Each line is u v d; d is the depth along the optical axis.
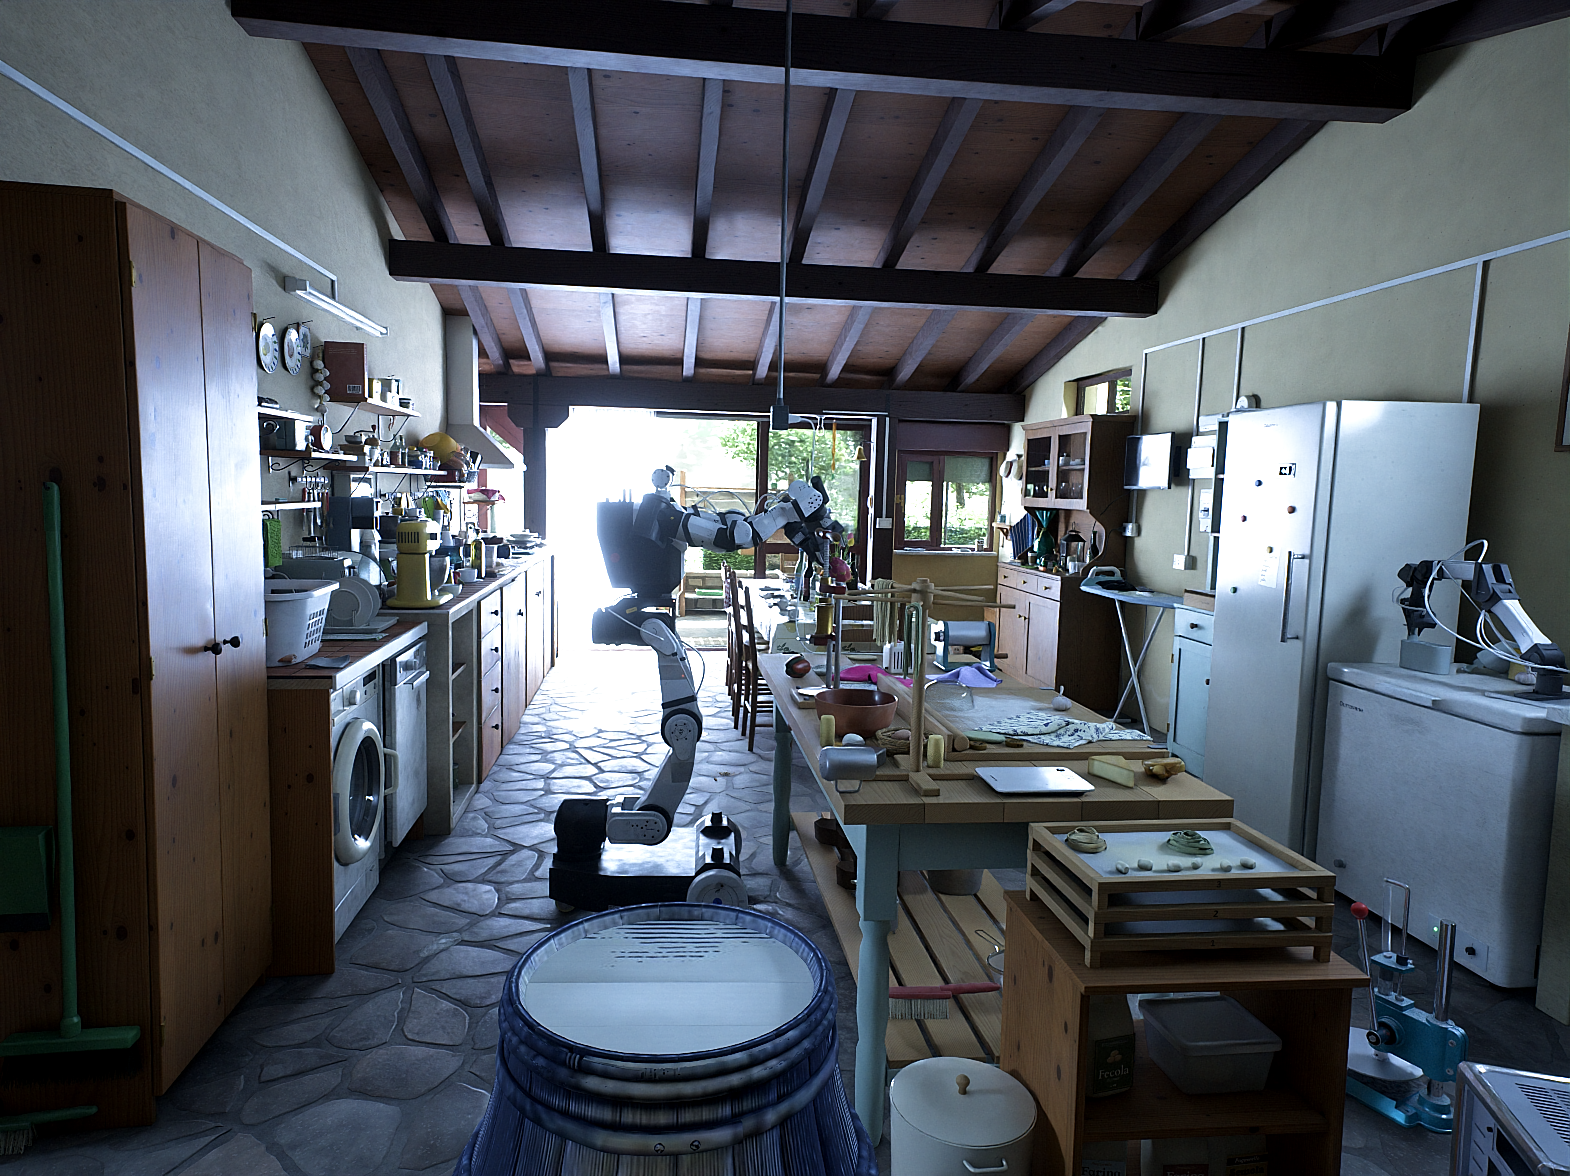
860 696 2.669
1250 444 3.993
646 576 3.226
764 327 7.266
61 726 2.080
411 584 3.909
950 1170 1.751
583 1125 1.011
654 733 5.709
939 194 5.457
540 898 3.428
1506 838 2.893
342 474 4.667
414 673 3.697
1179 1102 1.836
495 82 4.500
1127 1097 1.844
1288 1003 1.907
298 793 2.818
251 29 3.672
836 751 2.043
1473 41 3.862
